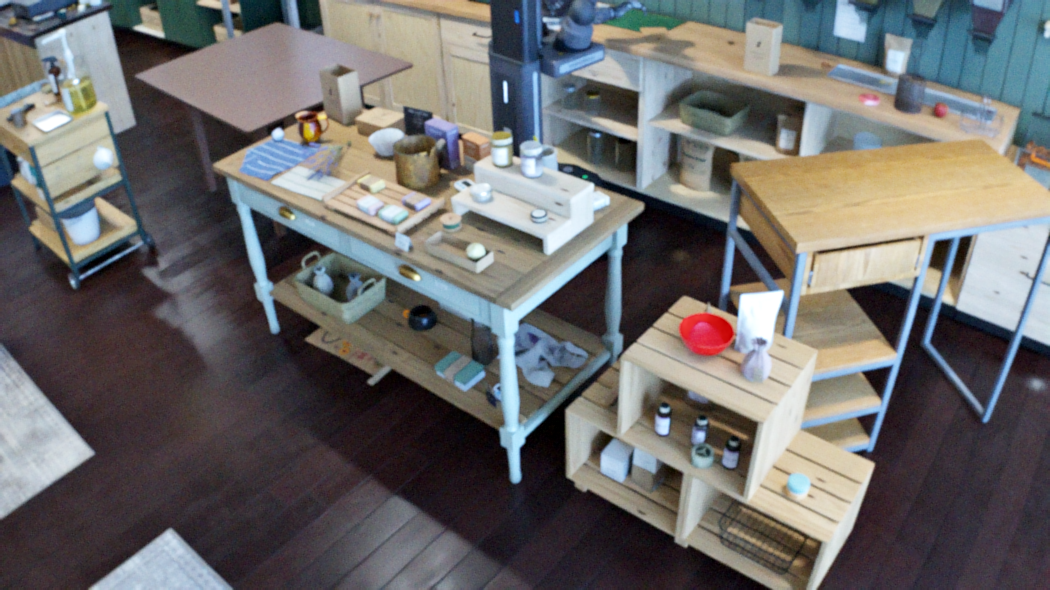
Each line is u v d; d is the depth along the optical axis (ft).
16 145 11.977
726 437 8.283
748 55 11.610
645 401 8.552
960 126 10.034
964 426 9.823
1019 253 10.198
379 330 10.704
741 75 11.661
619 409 8.182
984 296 10.841
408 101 16.911
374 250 8.966
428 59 15.911
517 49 11.353
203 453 10.003
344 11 16.821
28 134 11.723
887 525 8.695
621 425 8.285
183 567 8.556
